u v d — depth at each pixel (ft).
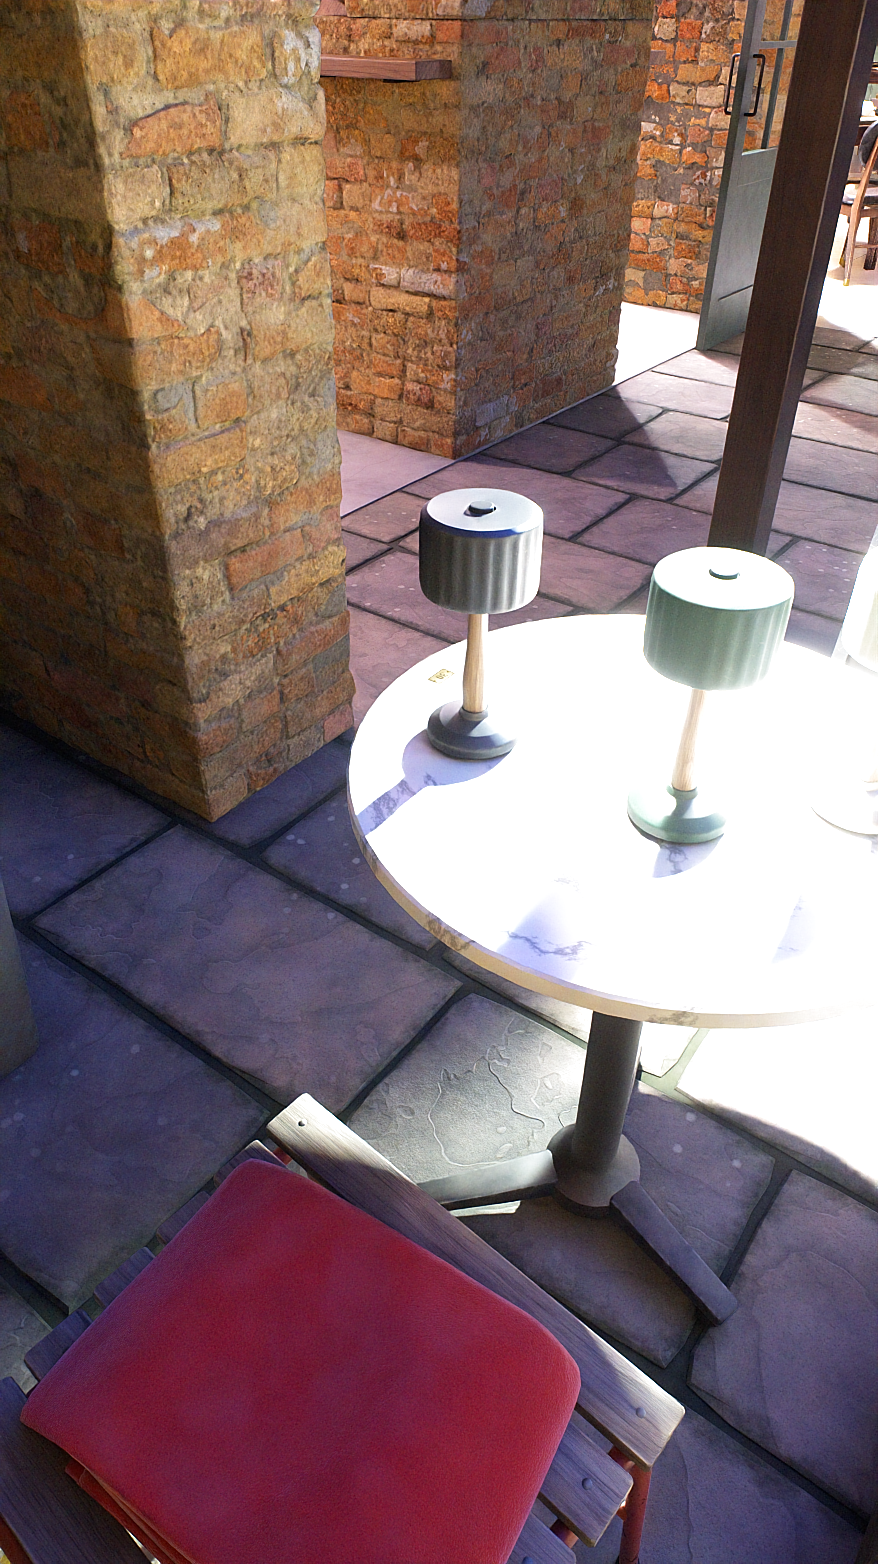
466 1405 2.307
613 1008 2.446
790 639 8.690
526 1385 2.372
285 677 6.726
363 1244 2.647
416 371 11.690
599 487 11.389
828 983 2.463
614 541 10.248
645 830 2.887
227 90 4.768
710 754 3.215
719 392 14.257
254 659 6.413
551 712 3.396
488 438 12.441
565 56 10.889
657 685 3.539
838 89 6.416
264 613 6.322
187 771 6.484
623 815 2.967
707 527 10.546
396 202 10.801
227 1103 4.963
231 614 6.046
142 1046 5.228
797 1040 5.308
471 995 5.522
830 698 3.484
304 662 6.834
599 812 2.977
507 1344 2.412
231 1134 4.828
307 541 6.407
